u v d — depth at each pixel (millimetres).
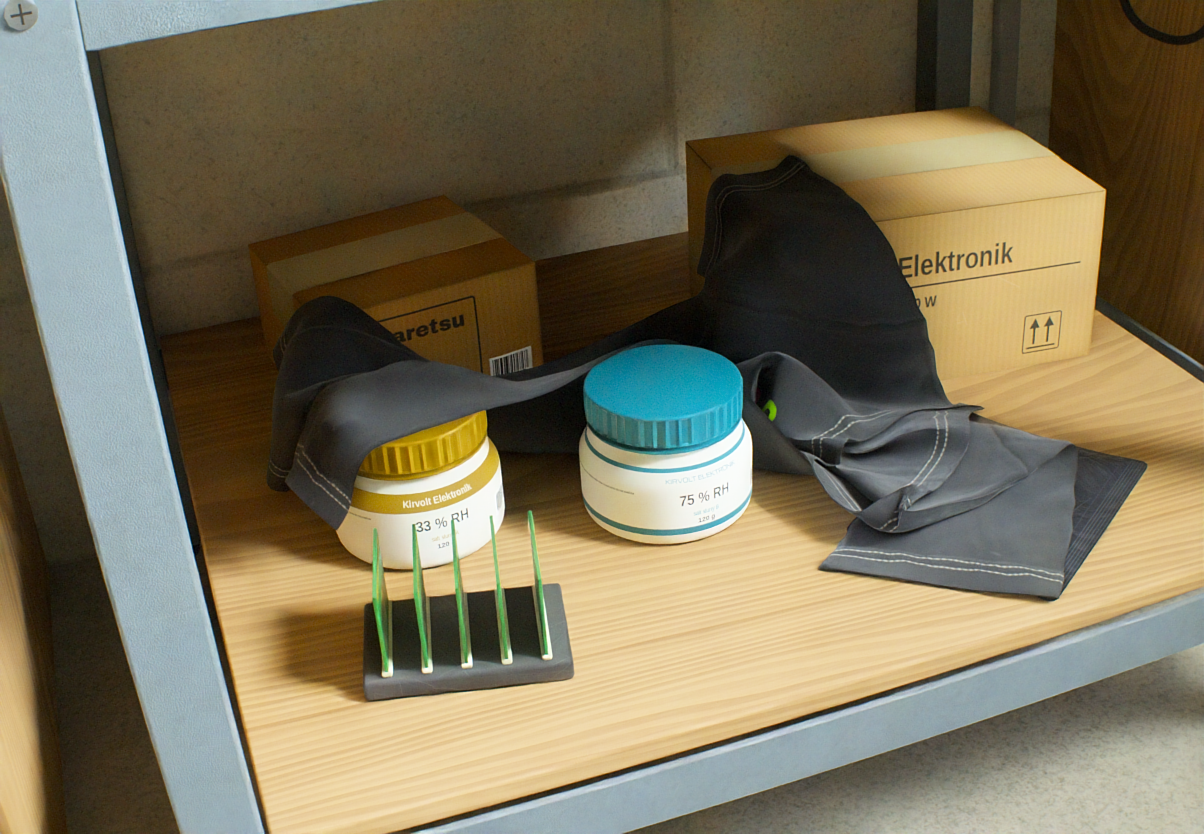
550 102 985
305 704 628
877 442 754
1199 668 846
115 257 426
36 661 839
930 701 633
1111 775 776
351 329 783
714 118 1030
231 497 778
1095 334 878
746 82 1025
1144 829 739
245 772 528
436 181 984
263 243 885
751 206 790
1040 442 719
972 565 675
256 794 810
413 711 621
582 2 959
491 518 651
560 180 1013
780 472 759
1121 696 831
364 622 661
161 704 502
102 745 851
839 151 871
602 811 598
